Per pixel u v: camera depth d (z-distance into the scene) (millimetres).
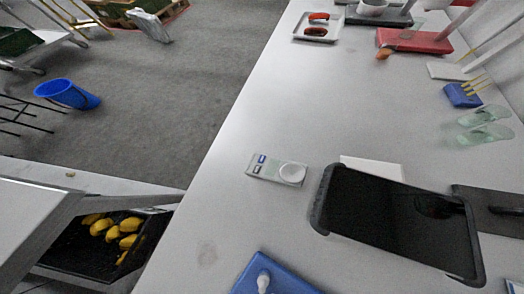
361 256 229
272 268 205
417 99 395
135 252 661
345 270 221
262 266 206
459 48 517
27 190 280
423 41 498
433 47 480
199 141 1284
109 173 1144
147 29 1967
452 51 476
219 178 290
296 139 334
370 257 229
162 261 227
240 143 329
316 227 216
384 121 359
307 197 273
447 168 300
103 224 746
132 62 1854
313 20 618
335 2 698
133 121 1394
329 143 329
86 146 1262
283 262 226
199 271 221
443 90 412
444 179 289
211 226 250
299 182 266
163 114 1435
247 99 396
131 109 1468
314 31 553
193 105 1493
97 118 1412
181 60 1873
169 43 2073
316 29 522
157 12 2262
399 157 312
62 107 1482
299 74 448
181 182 1108
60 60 1878
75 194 290
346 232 216
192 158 1205
